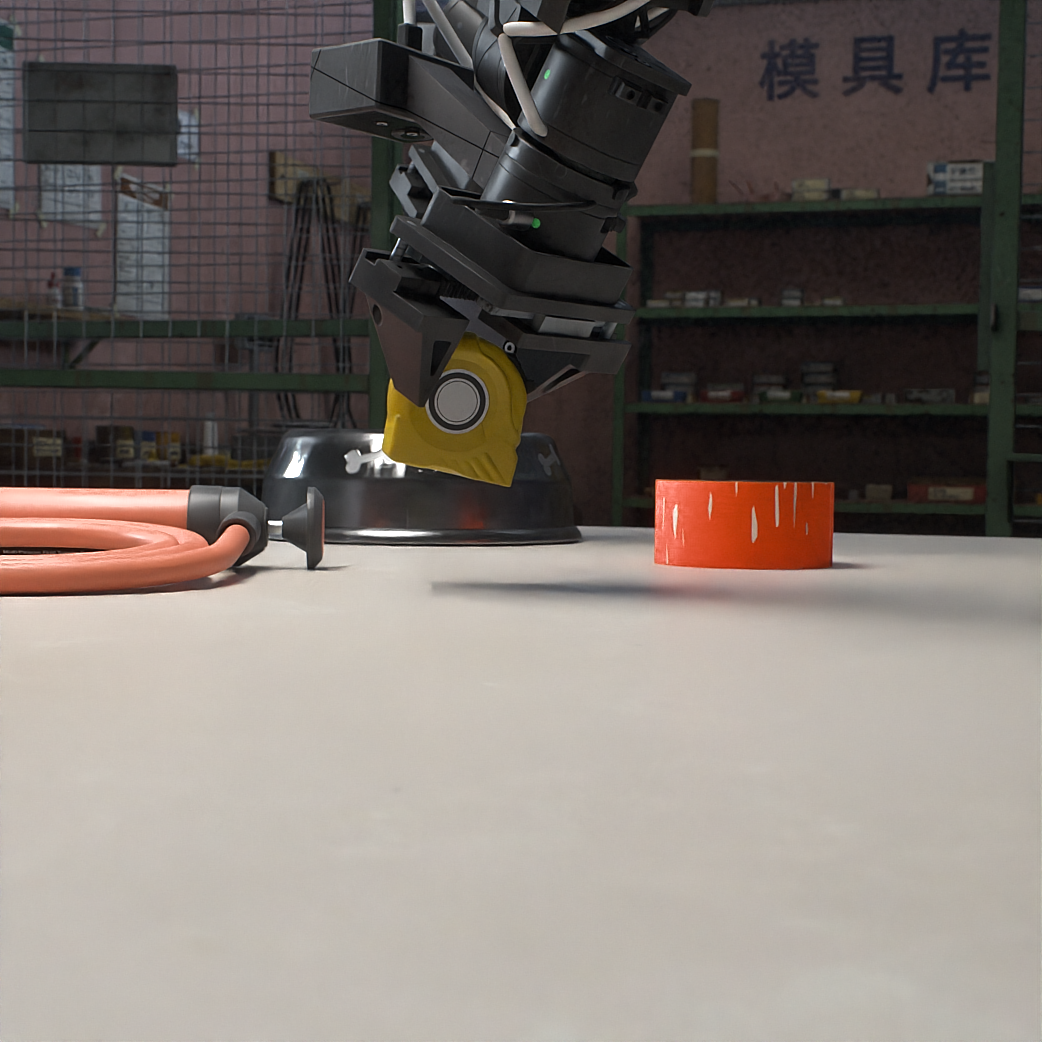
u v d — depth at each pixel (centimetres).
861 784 32.2
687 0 74.8
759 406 553.9
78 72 304.1
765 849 26.6
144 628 59.3
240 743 35.7
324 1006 18.7
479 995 19.1
